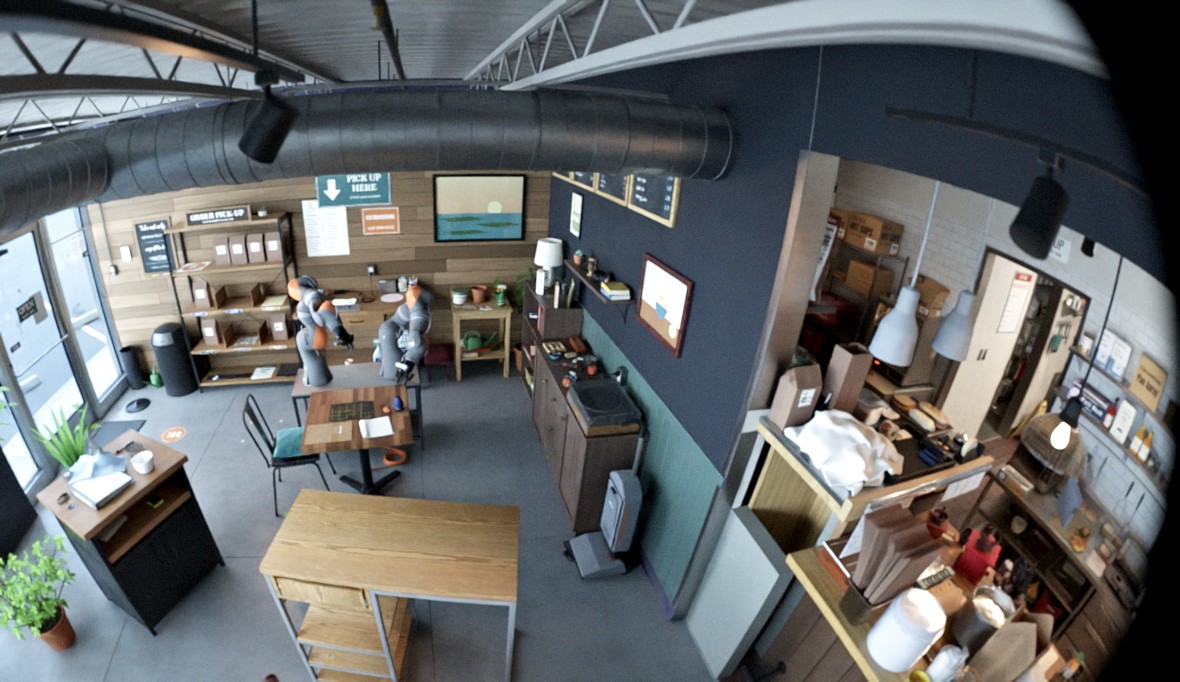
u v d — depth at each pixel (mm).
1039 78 563
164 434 4156
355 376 3844
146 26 337
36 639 2109
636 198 2855
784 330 1779
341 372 3898
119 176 1524
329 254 4755
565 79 1446
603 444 2898
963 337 1529
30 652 2015
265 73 753
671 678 2332
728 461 2100
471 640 2574
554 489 3723
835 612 1506
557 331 4078
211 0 1052
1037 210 443
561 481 3505
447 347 5237
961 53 770
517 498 3630
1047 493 2068
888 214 3832
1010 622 963
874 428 1811
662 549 2779
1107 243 498
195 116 1528
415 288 3433
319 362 3655
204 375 5137
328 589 1815
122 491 2191
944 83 858
